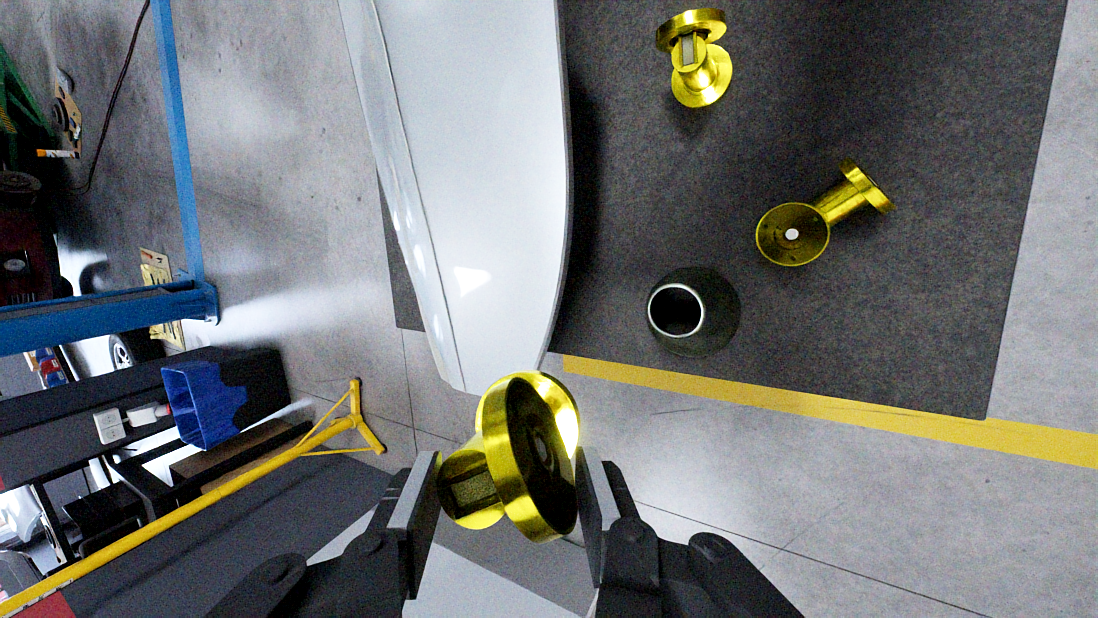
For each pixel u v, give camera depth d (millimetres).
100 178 3402
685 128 372
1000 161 278
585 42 402
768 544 1219
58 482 6162
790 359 368
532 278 340
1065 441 855
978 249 293
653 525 1401
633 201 410
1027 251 827
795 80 325
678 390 1257
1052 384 848
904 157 302
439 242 374
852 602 1130
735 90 347
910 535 1029
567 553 1544
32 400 2152
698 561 90
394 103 354
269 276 2349
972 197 289
